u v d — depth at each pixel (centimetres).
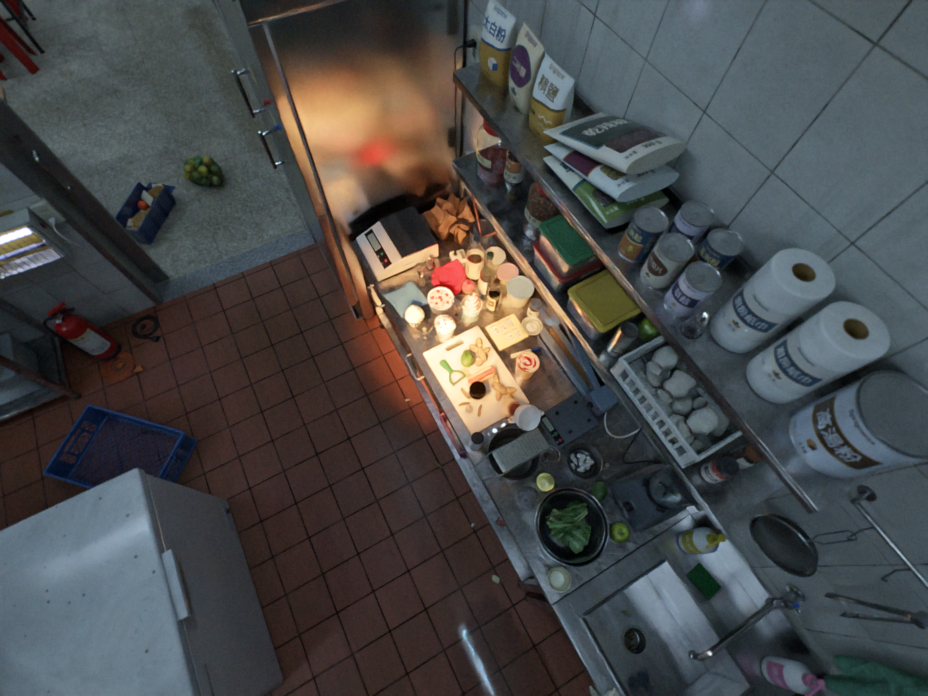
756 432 93.1
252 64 170.9
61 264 254.3
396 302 214.6
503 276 215.9
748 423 93.9
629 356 127.8
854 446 79.8
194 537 198.4
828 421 83.6
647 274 106.2
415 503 257.5
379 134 190.1
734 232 101.5
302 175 188.1
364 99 174.2
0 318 262.7
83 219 248.6
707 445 125.9
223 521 234.6
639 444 188.1
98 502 173.8
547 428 188.5
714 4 89.7
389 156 201.9
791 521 125.1
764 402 95.9
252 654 199.8
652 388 132.9
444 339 207.5
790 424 93.6
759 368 94.0
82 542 167.7
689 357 100.5
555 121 120.5
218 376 288.6
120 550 166.8
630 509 167.2
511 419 182.1
